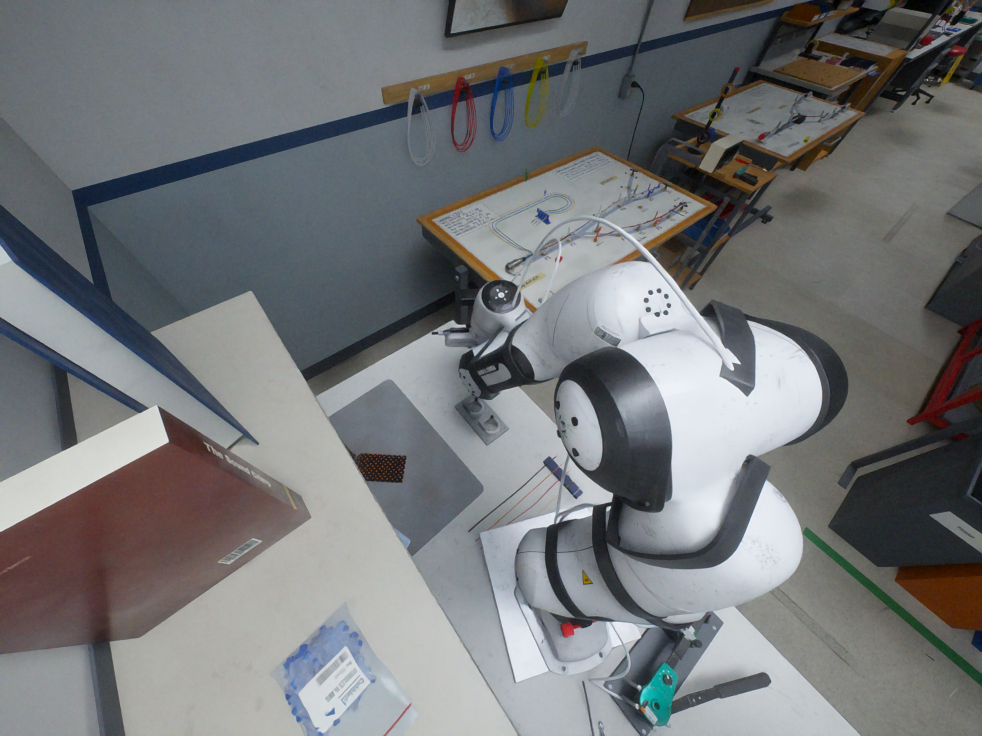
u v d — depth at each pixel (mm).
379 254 1797
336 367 2138
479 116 1625
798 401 231
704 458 223
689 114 2245
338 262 1677
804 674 1365
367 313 2027
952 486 1276
